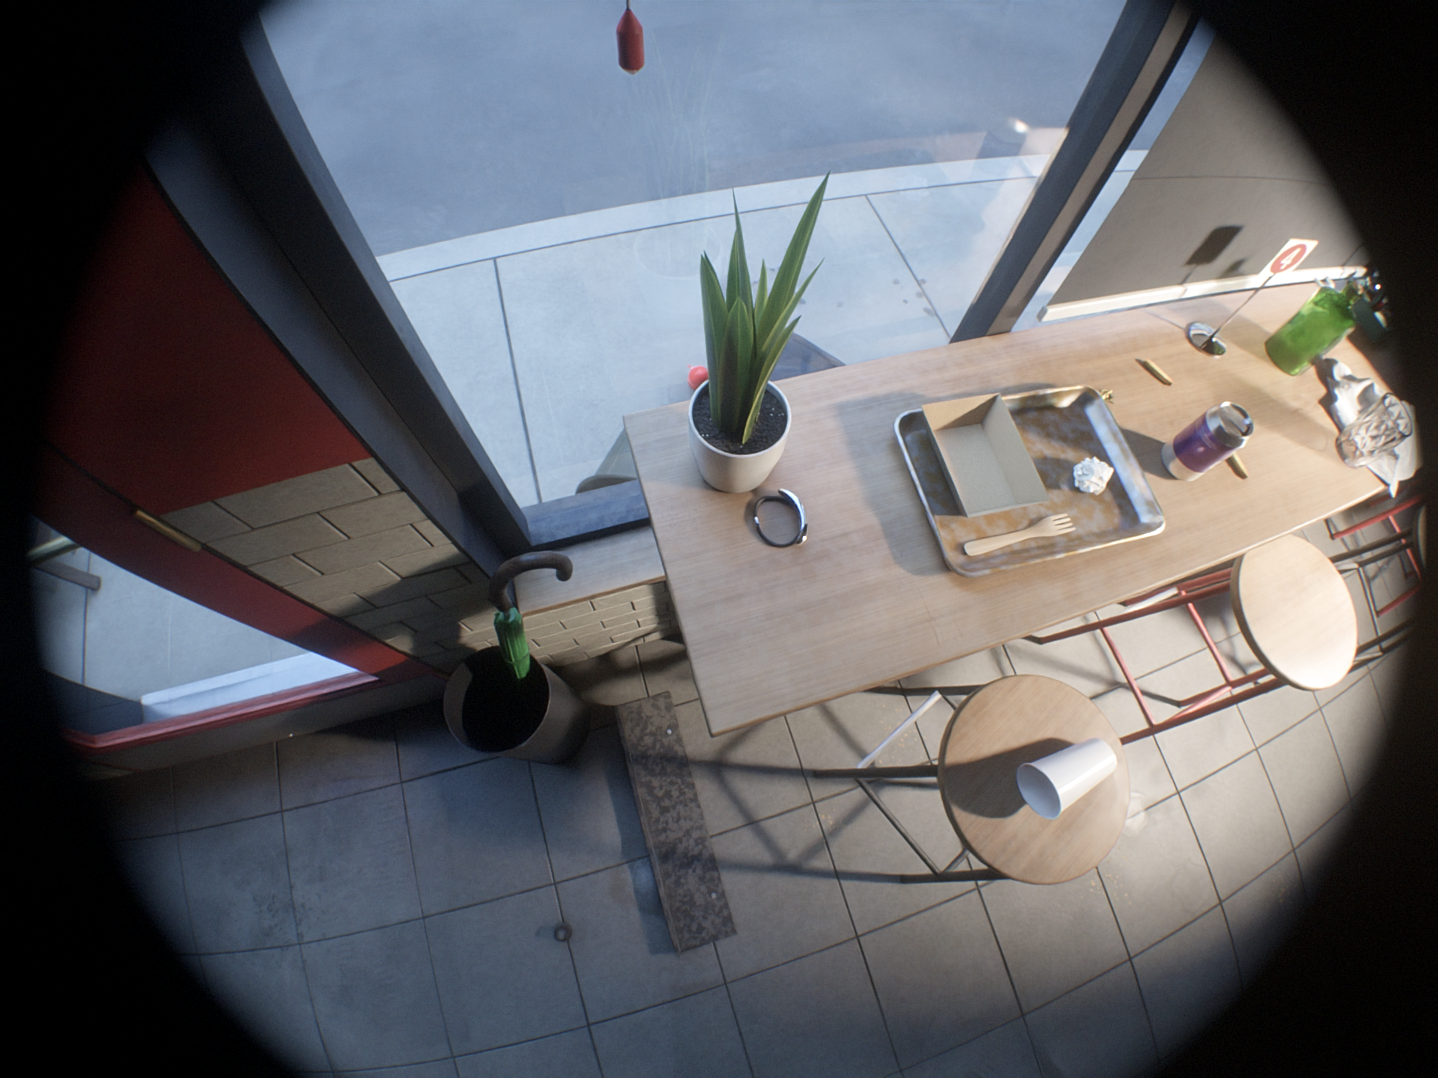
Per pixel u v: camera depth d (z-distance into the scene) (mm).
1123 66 533
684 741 1539
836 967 1345
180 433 469
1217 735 1599
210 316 386
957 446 807
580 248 2205
